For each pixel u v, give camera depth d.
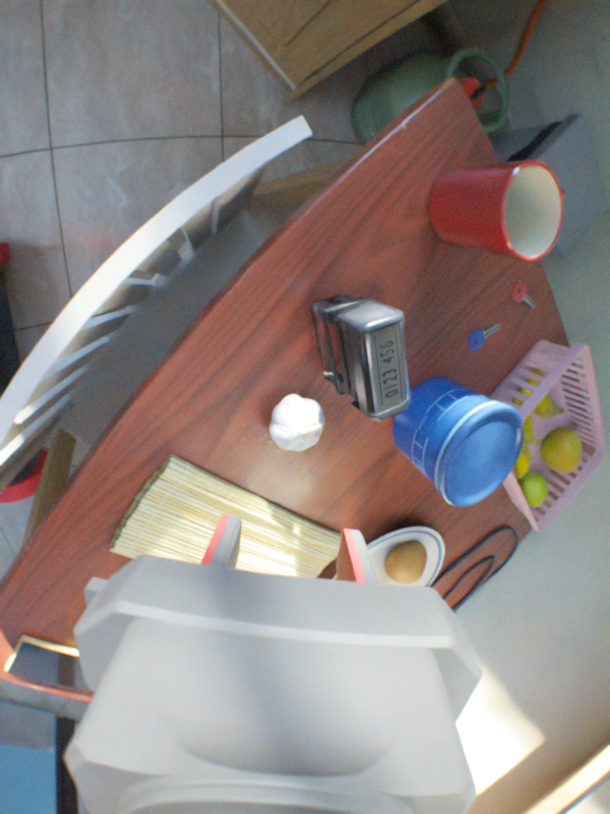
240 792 0.050
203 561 0.134
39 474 0.871
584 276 0.938
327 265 0.331
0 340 0.705
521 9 0.657
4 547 1.061
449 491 0.375
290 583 0.112
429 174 0.325
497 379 0.476
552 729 0.506
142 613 0.092
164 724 0.065
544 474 0.614
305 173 0.590
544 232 0.302
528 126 0.962
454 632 0.101
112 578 0.112
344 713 0.075
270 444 0.387
